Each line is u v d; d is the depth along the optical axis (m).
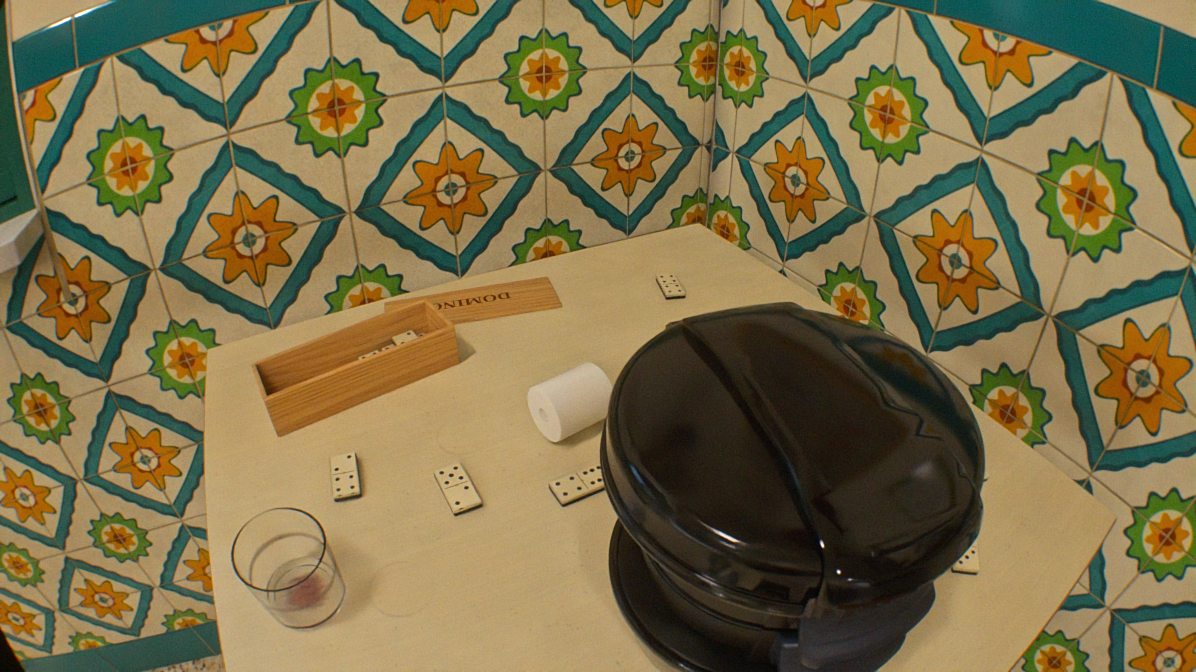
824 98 0.759
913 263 0.713
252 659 0.308
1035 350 0.581
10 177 0.441
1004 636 0.329
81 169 0.491
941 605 0.363
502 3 0.701
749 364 0.279
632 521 0.246
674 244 0.844
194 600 0.838
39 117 0.424
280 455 0.478
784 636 0.251
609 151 0.897
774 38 0.799
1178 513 0.416
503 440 0.515
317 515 0.427
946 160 0.626
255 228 0.667
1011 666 0.307
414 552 0.408
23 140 0.419
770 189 0.906
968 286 0.647
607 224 0.960
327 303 0.770
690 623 0.284
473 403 0.554
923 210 0.677
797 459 0.229
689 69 0.897
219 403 0.528
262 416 0.519
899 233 0.720
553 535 0.431
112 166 0.517
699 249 0.833
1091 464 0.527
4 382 0.502
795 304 0.331
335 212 0.720
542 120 0.815
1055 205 0.515
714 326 0.307
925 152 0.649
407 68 0.681
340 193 0.712
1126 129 0.412
